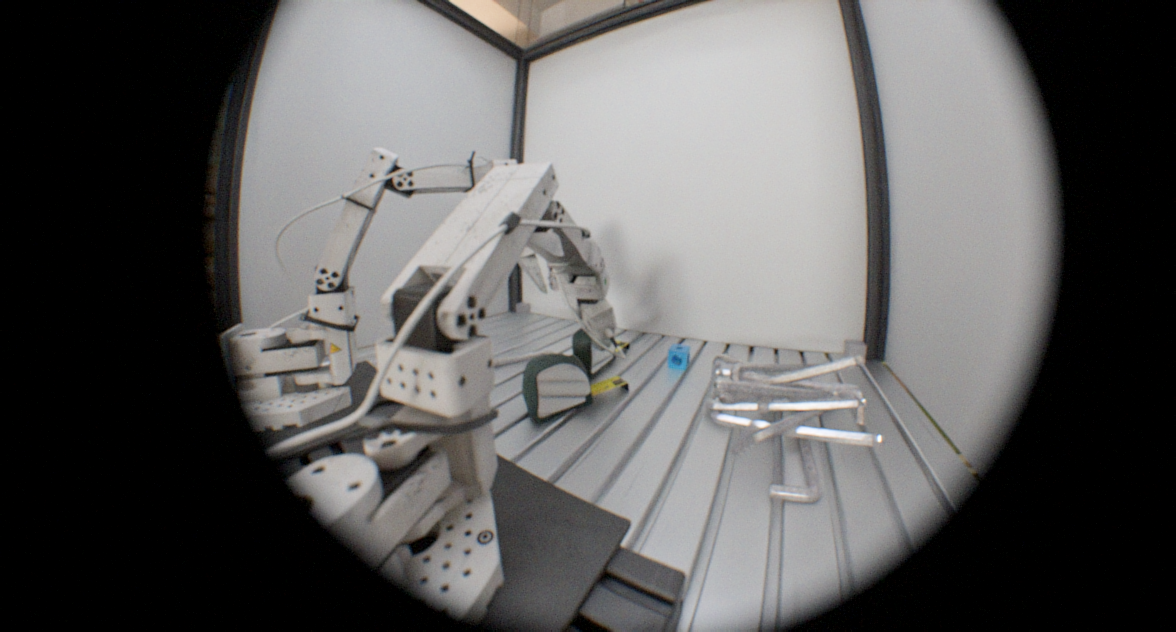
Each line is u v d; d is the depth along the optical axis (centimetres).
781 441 26.1
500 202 17.7
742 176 52.8
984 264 18.5
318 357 19.8
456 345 12.6
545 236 27.6
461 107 62.9
